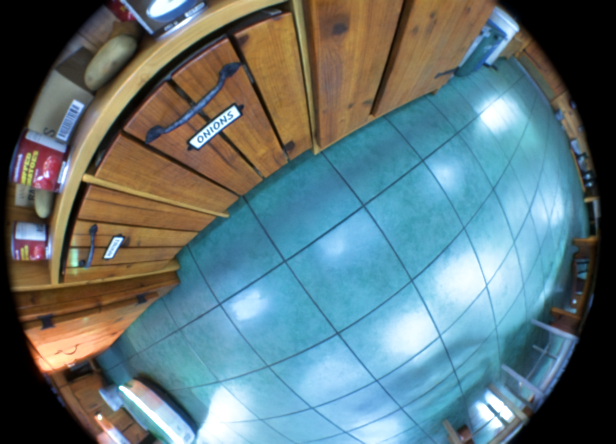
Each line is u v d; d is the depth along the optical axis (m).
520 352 0.356
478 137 0.525
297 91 0.254
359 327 0.541
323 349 0.548
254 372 0.566
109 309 0.280
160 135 0.168
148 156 0.179
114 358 0.685
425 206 0.546
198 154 0.251
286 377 0.551
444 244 0.527
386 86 0.328
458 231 0.522
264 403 0.547
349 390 0.518
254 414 0.547
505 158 0.495
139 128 0.135
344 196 0.580
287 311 0.572
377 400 0.496
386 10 0.109
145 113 0.126
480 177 0.518
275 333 0.571
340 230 0.574
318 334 0.555
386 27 0.145
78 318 0.161
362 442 0.463
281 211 0.599
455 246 0.519
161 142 0.179
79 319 0.164
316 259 0.575
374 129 0.585
